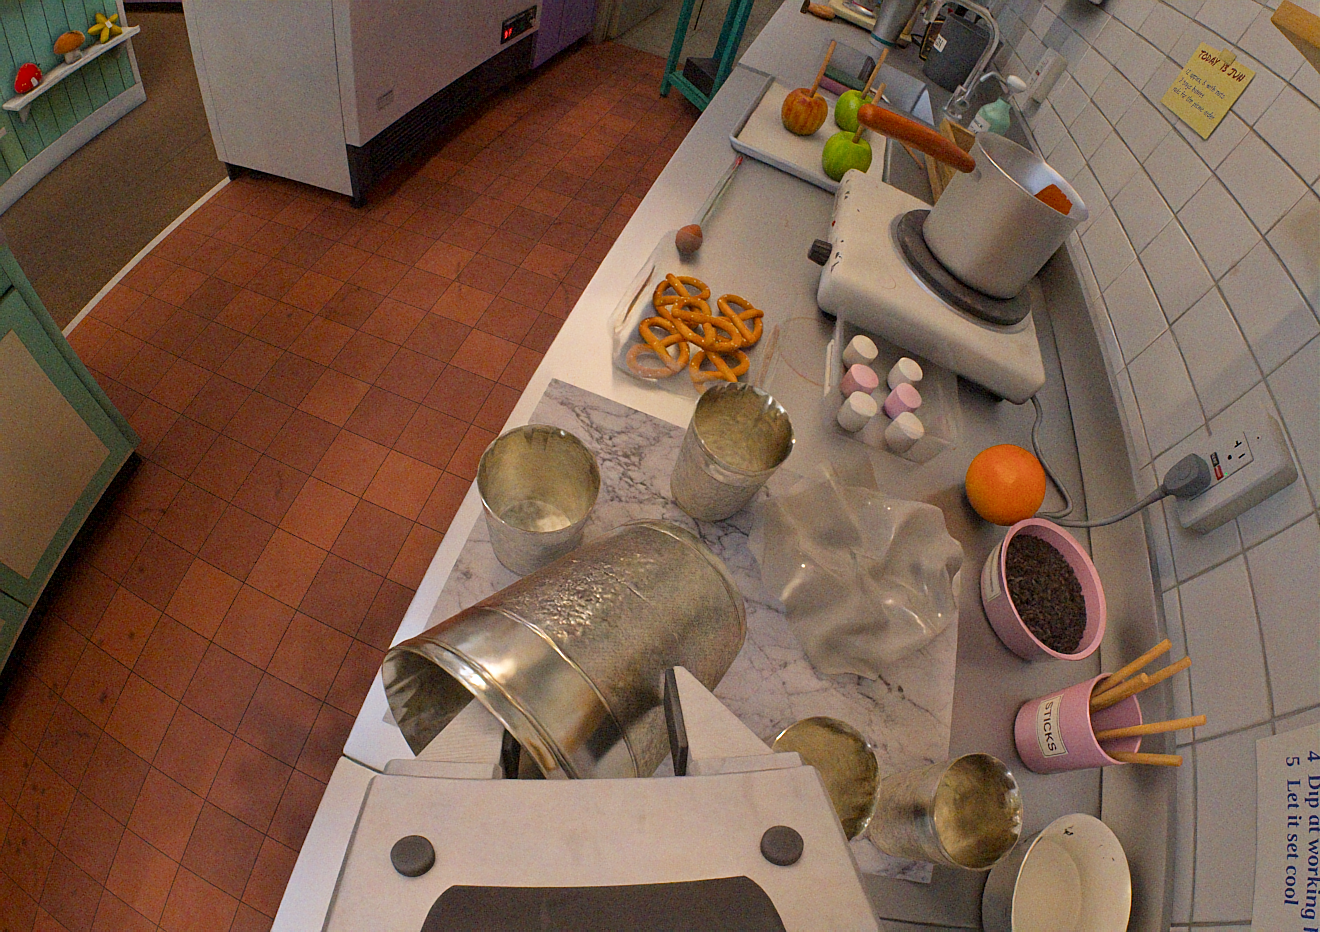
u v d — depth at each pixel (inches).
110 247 56.20
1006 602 17.65
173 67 79.31
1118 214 27.34
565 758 4.50
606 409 19.01
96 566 39.99
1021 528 19.35
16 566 30.07
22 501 29.79
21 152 51.94
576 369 19.59
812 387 22.01
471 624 5.20
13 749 29.66
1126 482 21.08
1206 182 20.31
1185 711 15.43
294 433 52.16
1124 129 27.78
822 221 28.39
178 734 36.54
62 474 33.66
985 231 20.81
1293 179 14.83
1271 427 14.23
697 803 3.17
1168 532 19.18
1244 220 17.71
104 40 54.40
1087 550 21.97
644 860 2.79
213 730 37.75
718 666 6.61
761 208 27.48
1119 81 28.81
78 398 33.55
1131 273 25.34
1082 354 26.57
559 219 76.87
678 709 4.91
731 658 7.02
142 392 49.08
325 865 10.84
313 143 58.67
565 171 83.11
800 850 2.81
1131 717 14.78
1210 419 18.39
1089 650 17.33
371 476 52.36
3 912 22.23
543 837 2.86
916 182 34.52
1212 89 19.76
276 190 67.71
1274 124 15.73
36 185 57.52
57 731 32.31
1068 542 19.64
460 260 68.66
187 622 40.97
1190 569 17.44
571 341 20.14
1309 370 13.79
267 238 63.16
